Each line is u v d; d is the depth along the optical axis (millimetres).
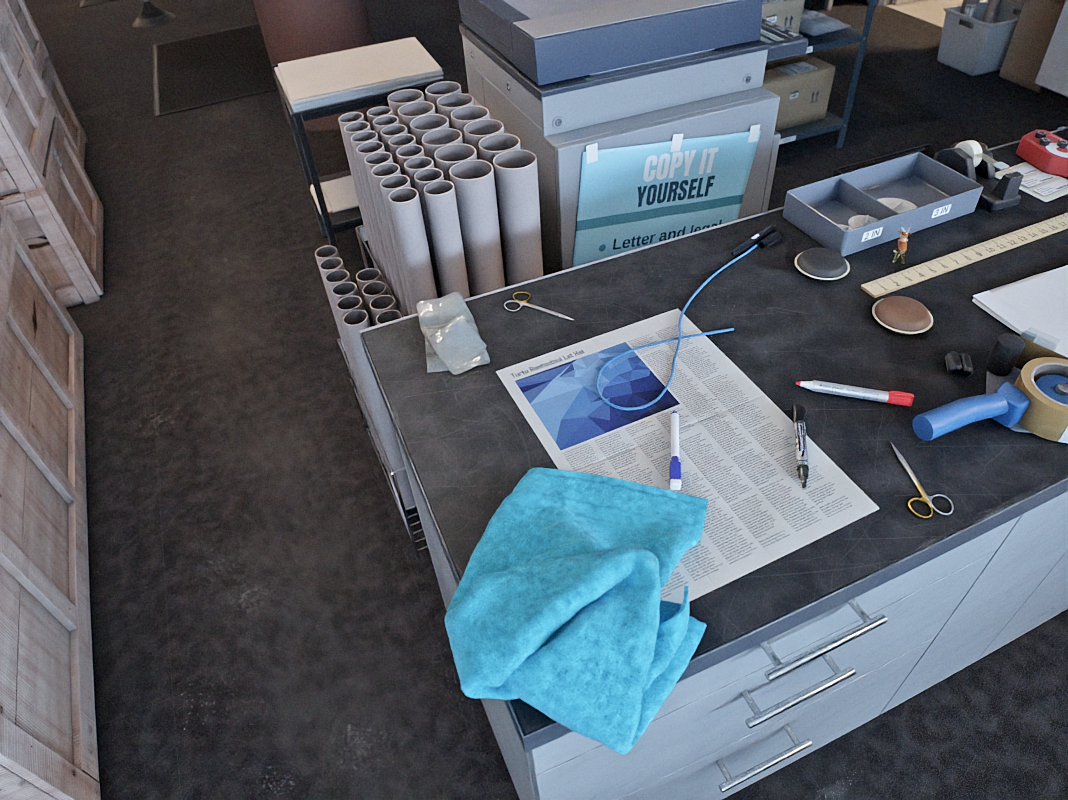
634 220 1629
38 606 1553
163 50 5004
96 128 4070
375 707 1589
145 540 1950
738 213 1746
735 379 967
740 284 1119
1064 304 1030
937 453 857
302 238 3033
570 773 867
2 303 1931
